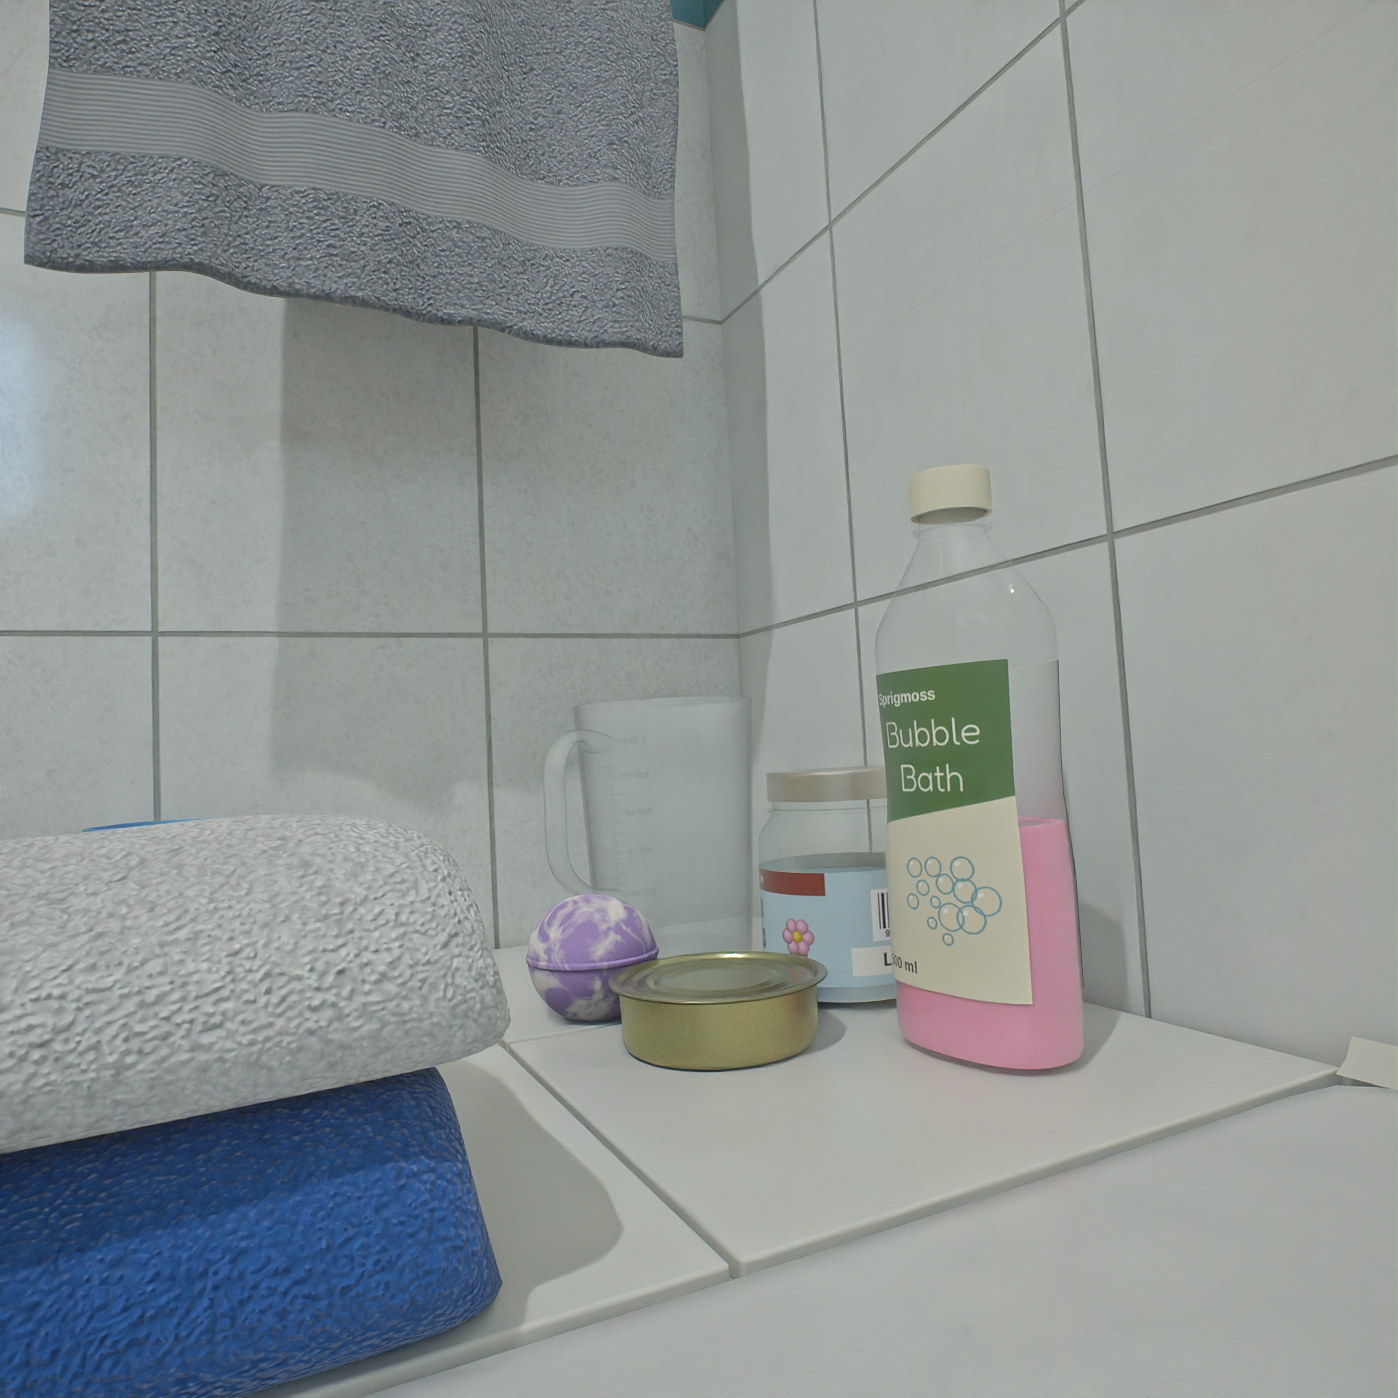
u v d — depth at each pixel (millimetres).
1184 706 408
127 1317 176
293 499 626
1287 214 363
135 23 479
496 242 552
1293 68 360
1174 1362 190
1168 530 413
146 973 185
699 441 759
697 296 769
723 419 770
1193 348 400
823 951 453
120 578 579
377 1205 200
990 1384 186
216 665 598
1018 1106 326
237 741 600
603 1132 325
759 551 728
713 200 784
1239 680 385
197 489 602
